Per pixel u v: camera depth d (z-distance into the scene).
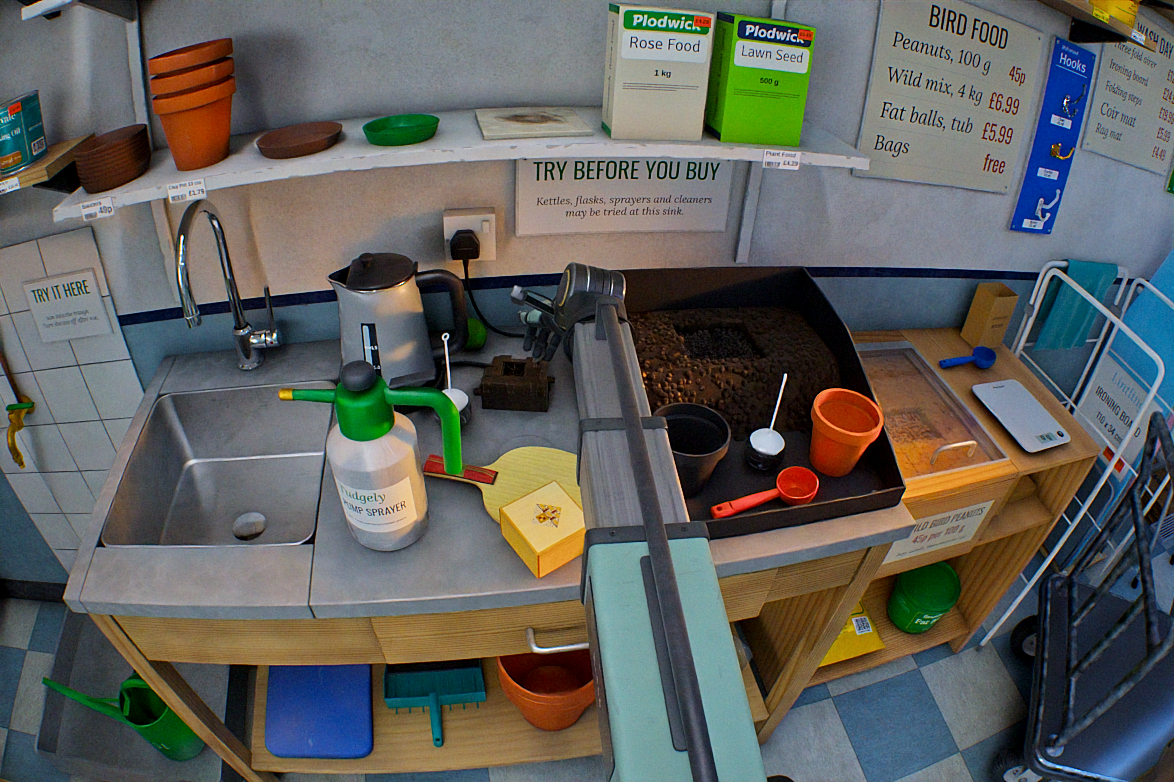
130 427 0.936
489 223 1.076
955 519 1.102
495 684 1.343
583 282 0.786
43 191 0.837
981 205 1.281
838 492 0.923
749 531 0.859
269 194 0.985
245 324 1.053
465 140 0.829
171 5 0.737
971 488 1.053
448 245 1.084
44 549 1.337
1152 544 1.671
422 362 1.016
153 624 0.740
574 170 1.077
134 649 0.764
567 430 1.014
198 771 1.163
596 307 0.684
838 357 1.053
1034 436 1.123
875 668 1.597
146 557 0.733
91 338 1.032
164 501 0.989
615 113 0.834
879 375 1.335
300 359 1.123
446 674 1.347
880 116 1.105
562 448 0.981
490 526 0.851
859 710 1.492
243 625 0.768
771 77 0.839
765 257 1.266
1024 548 1.360
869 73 1.051
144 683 1.061
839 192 1.204
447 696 1.265
